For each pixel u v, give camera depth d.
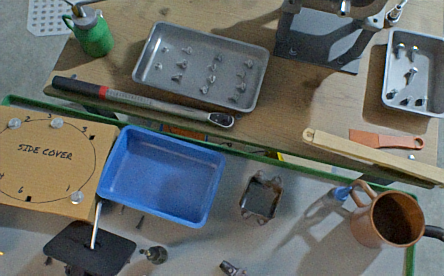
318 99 0.735
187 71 0.736
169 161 0.630
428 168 0.656
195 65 0.741
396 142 0.701
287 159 1.305
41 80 1.616
